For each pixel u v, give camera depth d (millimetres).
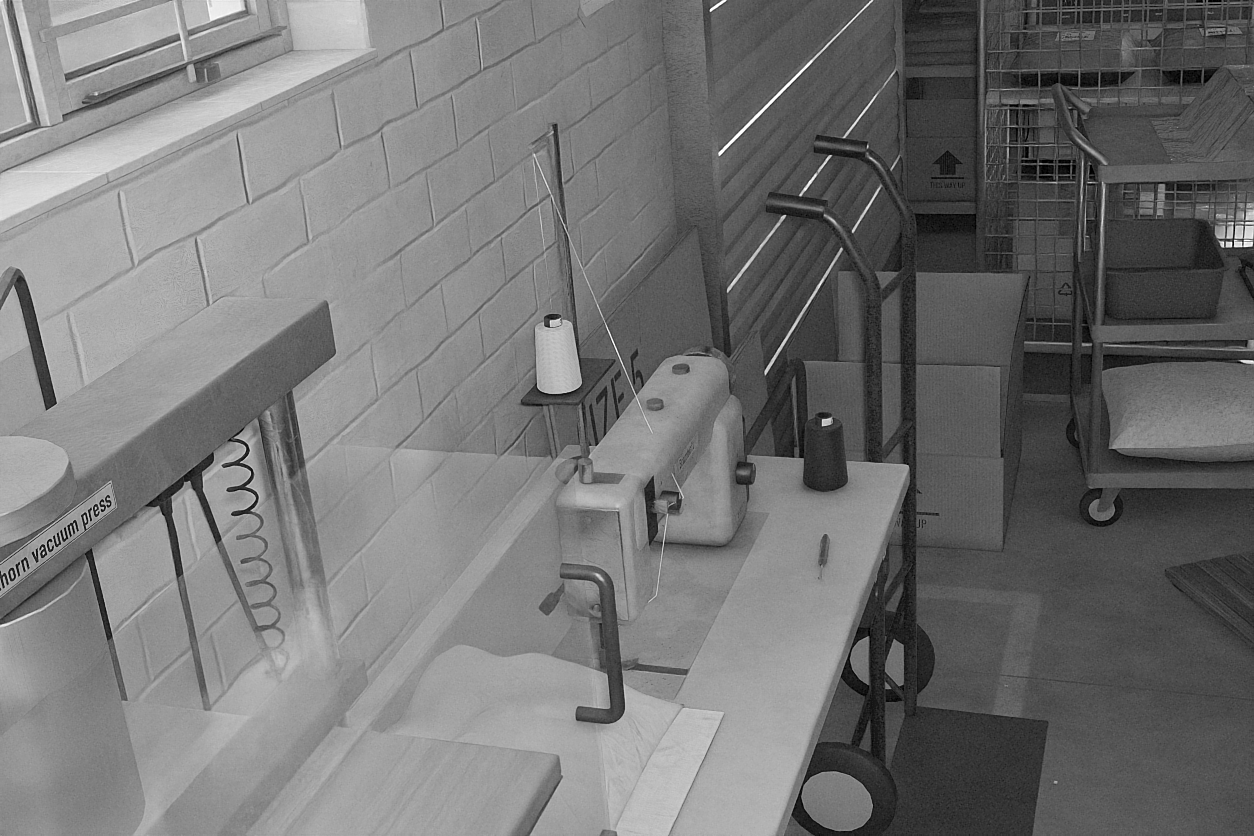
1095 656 3303
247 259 1858
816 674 1922
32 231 1505
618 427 2020
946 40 5723
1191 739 3019
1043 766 2981
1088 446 3886
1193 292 3581
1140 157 3539
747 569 2171
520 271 2644
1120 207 4557
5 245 1471
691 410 2072
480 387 2513
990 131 4504
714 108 3379
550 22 2714
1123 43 4343
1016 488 4024
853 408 3675
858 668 3183
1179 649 3301
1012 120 7084
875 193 5856
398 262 2223
